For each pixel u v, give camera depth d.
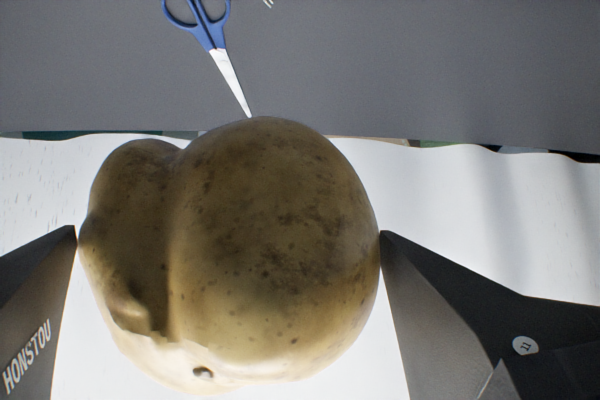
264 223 0.101
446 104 0.463
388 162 0.520
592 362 0.063
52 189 0.474
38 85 0.402
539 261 0.504
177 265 0.105
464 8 0.340
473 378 0.072
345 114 0.478
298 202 0.103
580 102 0.452
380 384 0.424
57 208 0.464
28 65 0.374
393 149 0.530
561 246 0.508
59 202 0.466
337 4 0.340
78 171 0.474
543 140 0.528
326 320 0.099
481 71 0.413
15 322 0.074
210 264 0.099
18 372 0.071
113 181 0.117
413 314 0.100
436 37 0.373
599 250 0.529
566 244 0.509
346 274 0.101
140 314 0.106
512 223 0.520
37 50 0.358
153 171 0.119
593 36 0.355
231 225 0.102
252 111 0.468
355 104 0.462
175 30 0.357
